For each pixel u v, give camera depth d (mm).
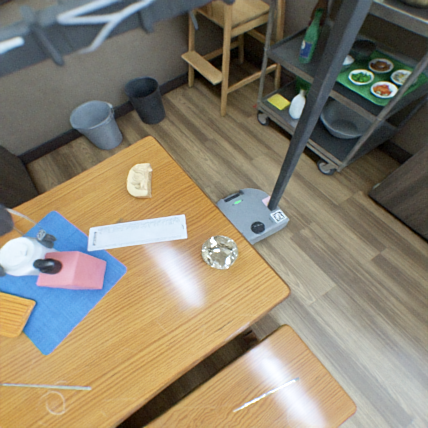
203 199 672
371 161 1495
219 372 756
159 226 649
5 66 277
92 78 1552
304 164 1533
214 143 1676
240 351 1131
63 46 285
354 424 983
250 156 1600
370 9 758
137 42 1530
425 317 1117
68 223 678
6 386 523
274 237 1349
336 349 1098
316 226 1352
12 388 520
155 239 634
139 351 527
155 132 1774
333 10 1257
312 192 1444
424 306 1136
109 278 600
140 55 1604
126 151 774
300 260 1282
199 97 1886
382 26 1129
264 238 1352
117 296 581
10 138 1566
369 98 1000
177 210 665
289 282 1240
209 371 1109
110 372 515
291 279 1245
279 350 764
